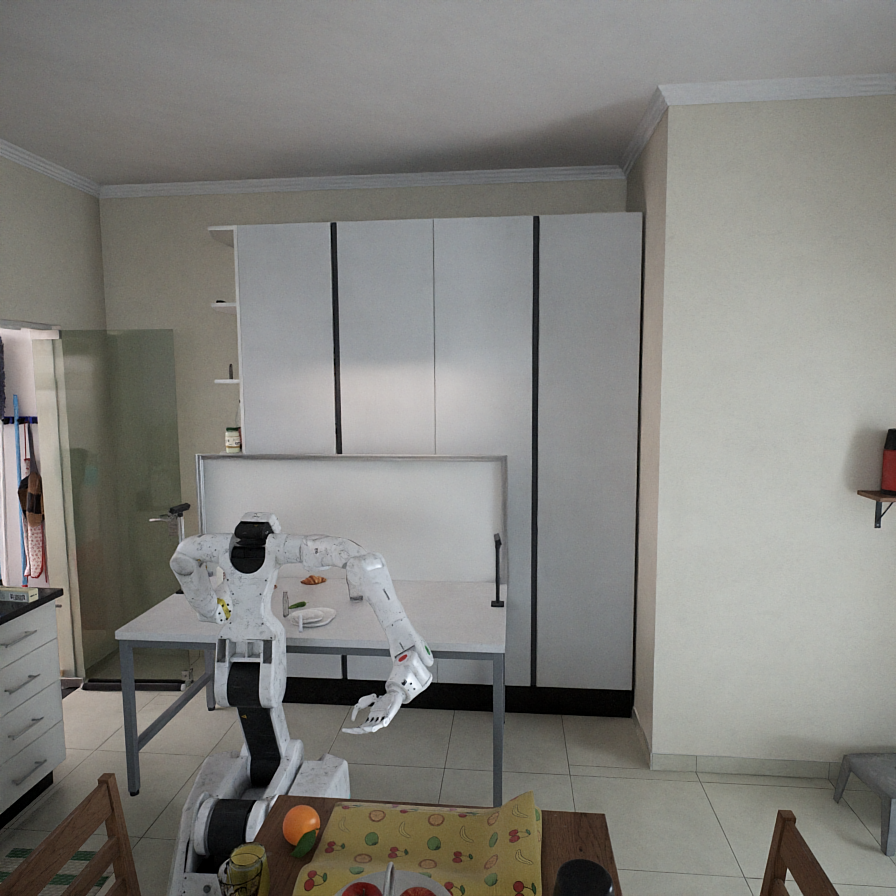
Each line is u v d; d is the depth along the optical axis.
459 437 3.414
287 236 3.397
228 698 2.172
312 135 3.220
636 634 3.429
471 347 3.360
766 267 2.775
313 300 3.418
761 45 2.377
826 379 2.796
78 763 3.131
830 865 2.442
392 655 1.880
